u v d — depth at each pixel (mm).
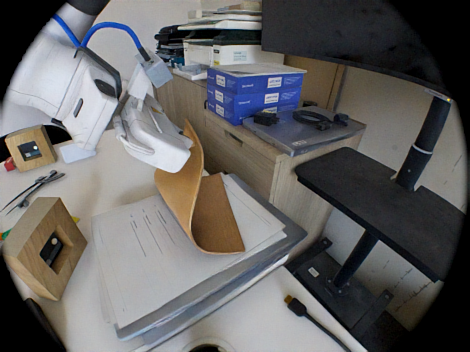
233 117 698
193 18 970
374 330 858
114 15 1374
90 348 241
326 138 592
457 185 590
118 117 239
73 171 581
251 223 379
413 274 788
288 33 621
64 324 261
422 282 753
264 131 620
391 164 792
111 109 197
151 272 298
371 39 430
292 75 725
